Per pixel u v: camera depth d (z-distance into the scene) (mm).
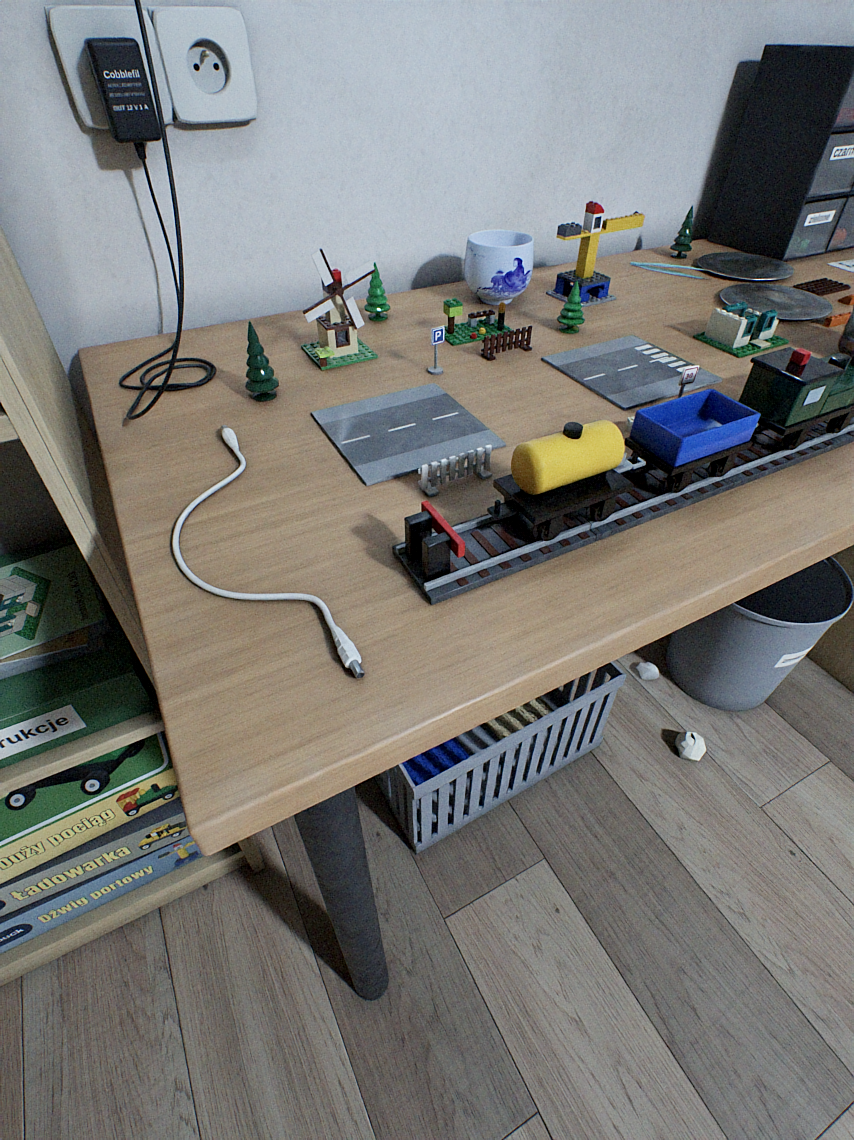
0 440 397
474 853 965
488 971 846
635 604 359
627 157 841
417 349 640
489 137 735
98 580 495
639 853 965
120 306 658
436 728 306
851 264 864
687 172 904
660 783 1054
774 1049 781
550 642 337
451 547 353
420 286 811
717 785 1052
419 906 908
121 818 759
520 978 839
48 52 516
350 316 593
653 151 854
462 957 859
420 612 354
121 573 514
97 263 624
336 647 335
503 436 505
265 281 713
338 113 644
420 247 778
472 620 350
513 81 708
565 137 780
